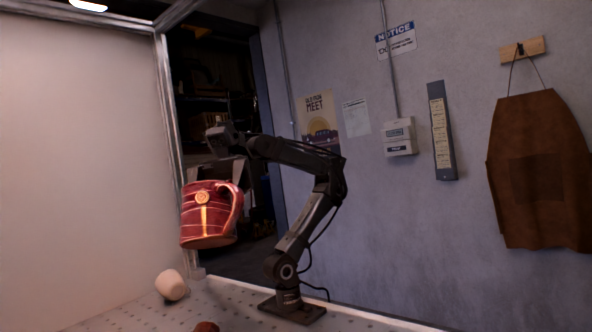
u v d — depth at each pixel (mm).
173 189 1230
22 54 946
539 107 1675
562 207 1653
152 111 1208
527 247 1785
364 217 2534
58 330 937
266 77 3095
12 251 884
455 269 2118
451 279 2141
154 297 1089
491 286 1987
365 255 2563
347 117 2541
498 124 1813
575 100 1644
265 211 6476
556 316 1786
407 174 2268
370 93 2393
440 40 2037
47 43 993
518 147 1741
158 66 1210
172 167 1225
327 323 760
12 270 880
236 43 11643
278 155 832
